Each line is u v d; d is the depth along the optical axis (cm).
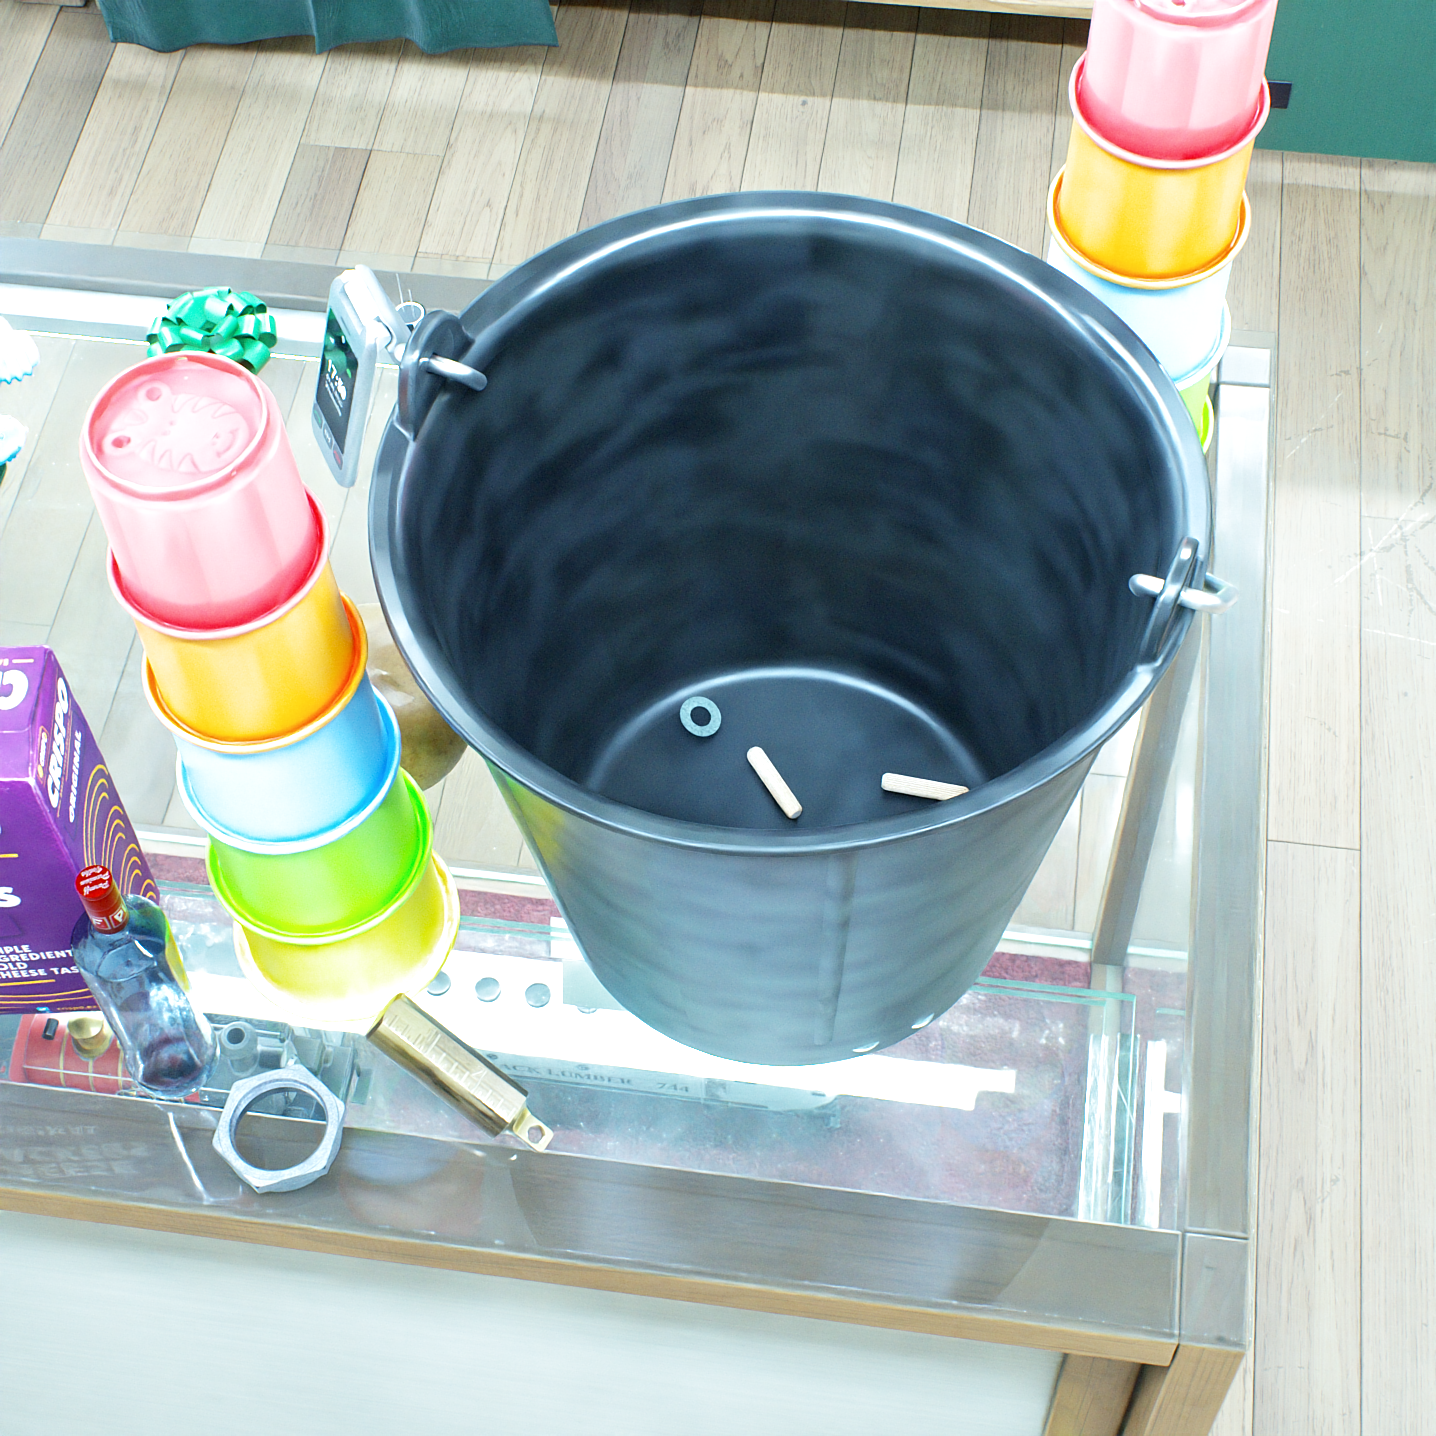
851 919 90.9
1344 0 246.7
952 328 100.0
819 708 116.1
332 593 90.5
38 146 276.7
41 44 286.0
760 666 117.1
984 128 273.4
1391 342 254.3
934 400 103.1
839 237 98.9
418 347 91.3
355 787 97.1
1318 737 227.9
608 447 104.2
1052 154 270.9
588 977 156.4
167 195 271.8
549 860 96.1
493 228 267.4
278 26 276.3
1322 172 268.0
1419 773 225.4
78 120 278.8
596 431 103.2
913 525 108.6
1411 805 223.5
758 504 109.7
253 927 103.0
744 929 91.5
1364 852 221.0
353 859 99.8
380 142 275.3
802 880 86.9
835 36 282.5
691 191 269.5
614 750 115.0
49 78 282.8
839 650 116.1
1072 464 98.6
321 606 89.4
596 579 108.5
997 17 283.4
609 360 101.2
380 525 90.2
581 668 110.7
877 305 100.8
